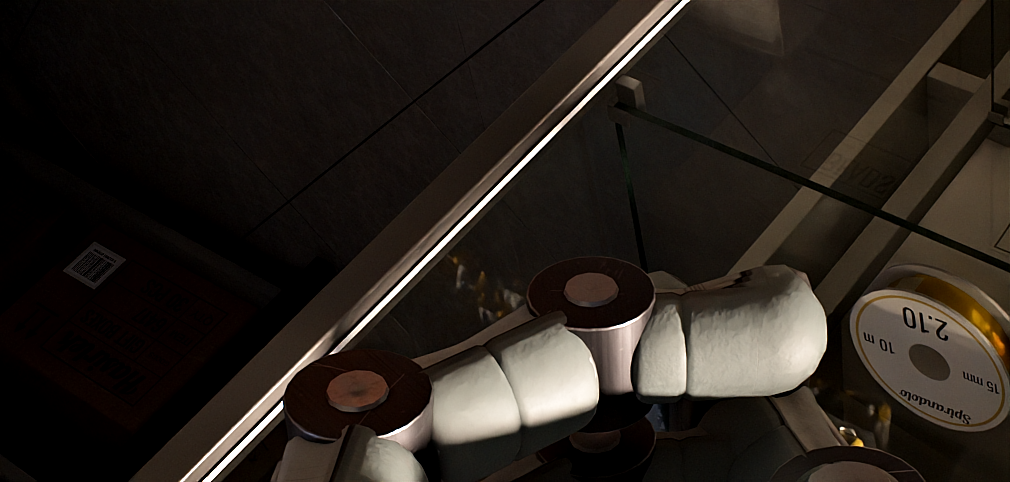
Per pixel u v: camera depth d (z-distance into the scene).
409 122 2.907
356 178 3.148
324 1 2.834
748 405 0.209
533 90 0.877
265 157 3.324
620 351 0.195
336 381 0.185
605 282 0.198
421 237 0.824
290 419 0.182
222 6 3.057
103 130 3.738
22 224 3.776
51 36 3.604
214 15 3.096
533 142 0.863
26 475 3.214
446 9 2.629
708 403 0.213
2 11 3.687
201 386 3.283
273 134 3.243
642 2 0.908
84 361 3.458
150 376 3.400
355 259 0.822
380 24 2.771
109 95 3.603
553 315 0.194
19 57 3.785
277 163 3.308
